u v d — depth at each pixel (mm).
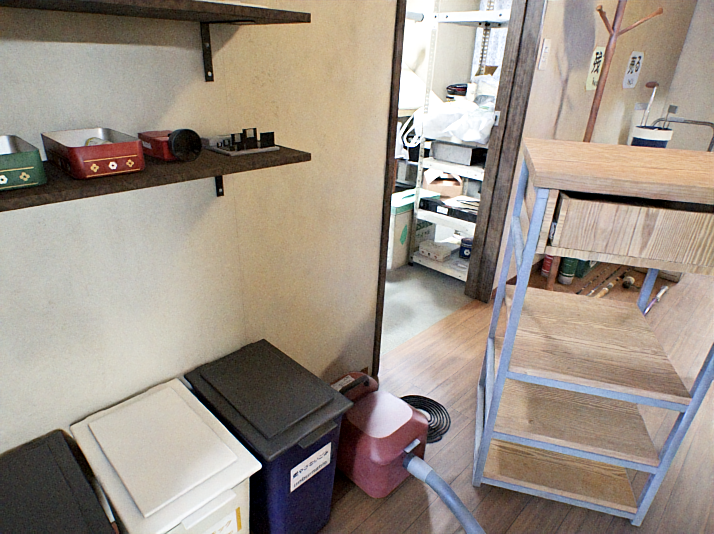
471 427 1631
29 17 730
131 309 1028
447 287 2628
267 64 1062
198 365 1219
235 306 1242
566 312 1451
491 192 2241
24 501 813
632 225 961
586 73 2405
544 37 1953
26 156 632
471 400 1761
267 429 994
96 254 931
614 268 2959
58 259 883
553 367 1185
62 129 815
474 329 2228
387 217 1573
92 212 899
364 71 1285
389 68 1352
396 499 1353
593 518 1317
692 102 3648
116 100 861
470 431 1613
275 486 1021
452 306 2428
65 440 958
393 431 1304
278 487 1024
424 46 4223
